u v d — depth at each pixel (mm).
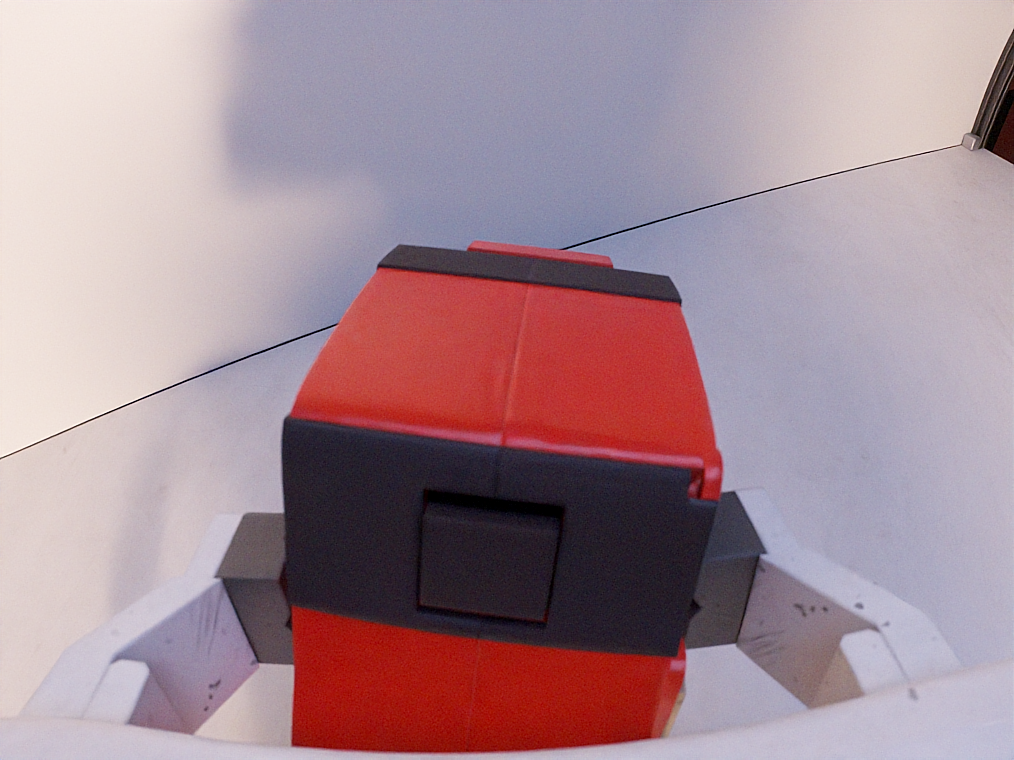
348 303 448
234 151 337
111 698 54
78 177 295
